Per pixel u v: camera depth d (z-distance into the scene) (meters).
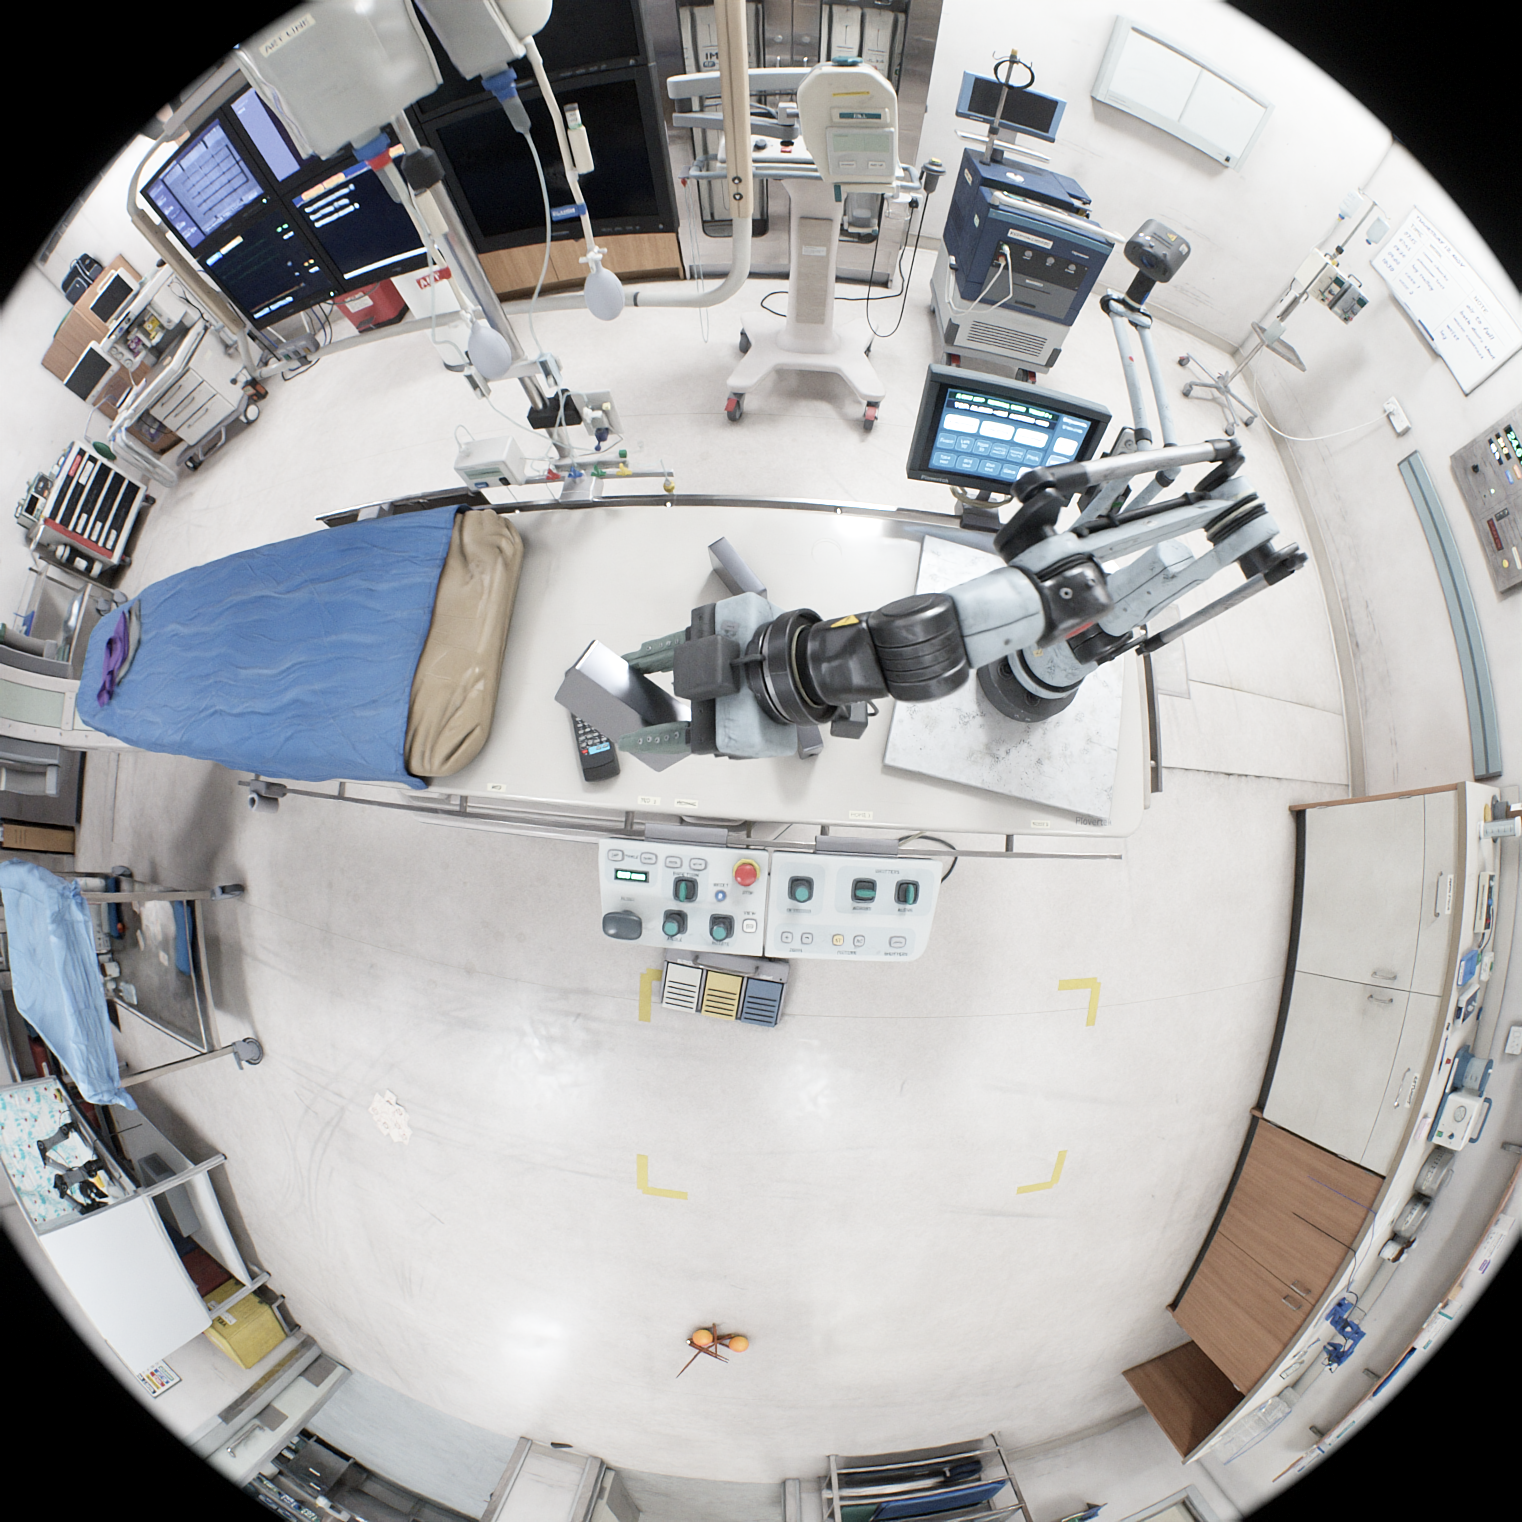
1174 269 0.309
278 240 0.455
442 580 0.747
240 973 1.508
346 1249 1.328
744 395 1.658
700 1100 1.459
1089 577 0.256
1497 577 0.527
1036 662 0.645
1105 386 1.780
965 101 0.730
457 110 0.315
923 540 0.809
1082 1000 1.472
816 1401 1.232
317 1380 0.875
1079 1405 1.112
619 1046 1.485
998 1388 1.198
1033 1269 1.322
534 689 0.799
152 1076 0.833
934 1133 1.429
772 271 1.851
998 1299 1.305
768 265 1.816
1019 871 1.532
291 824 1.586
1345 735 1.558
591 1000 1.504
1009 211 0.950
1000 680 0.725
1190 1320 1.004
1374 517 1.197
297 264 0.555
